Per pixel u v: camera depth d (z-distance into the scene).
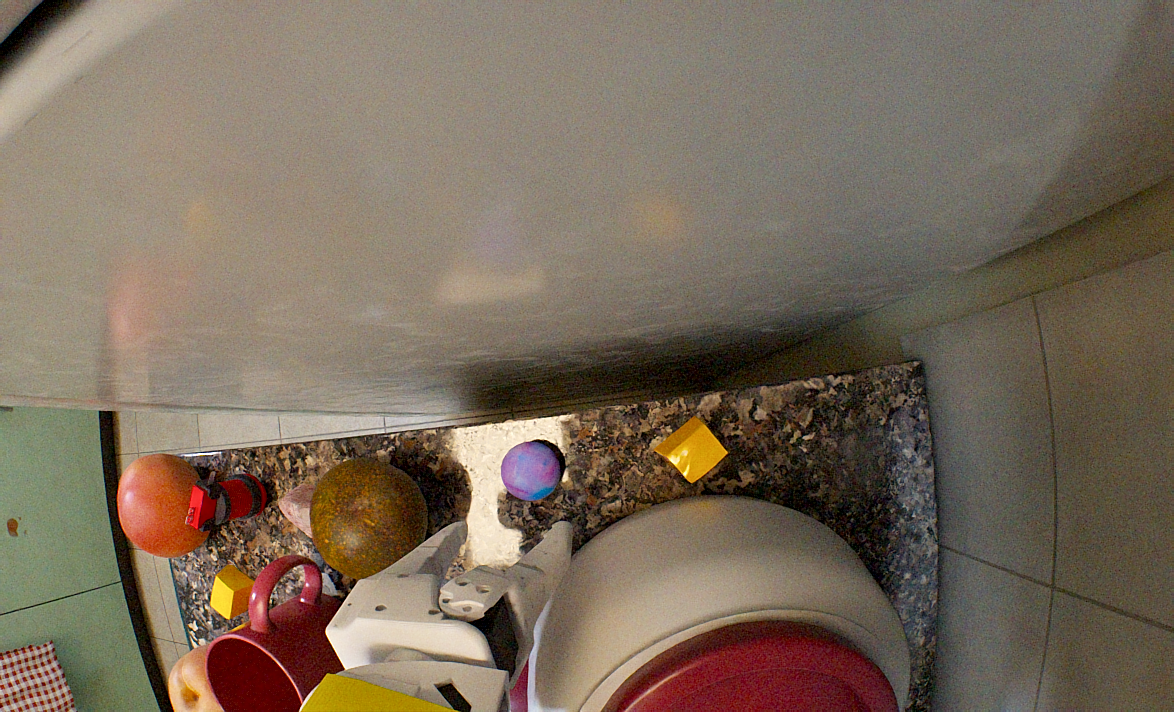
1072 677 0.155
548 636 0.224
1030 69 0.056
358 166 0.078
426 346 0.257
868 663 0.156
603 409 0.327
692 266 0.173
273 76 0.050
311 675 0.240
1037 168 0.095
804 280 0.214
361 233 0.106
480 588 0.171
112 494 1.219
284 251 0.105
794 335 0.433
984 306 0.255
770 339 0.440
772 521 0.239
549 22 0.052
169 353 0.174
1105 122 0.066
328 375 0.306
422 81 0.060
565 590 0.246
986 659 0.236
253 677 0.266
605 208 0.114
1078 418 0.174
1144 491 0.128
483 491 0.325
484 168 0.087
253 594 0.244
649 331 0.307
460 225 0.112
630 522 0.272
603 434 0.325
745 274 0.192
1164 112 0.055
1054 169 0.095
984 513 0.255
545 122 0.075
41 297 0.084
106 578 1.052
